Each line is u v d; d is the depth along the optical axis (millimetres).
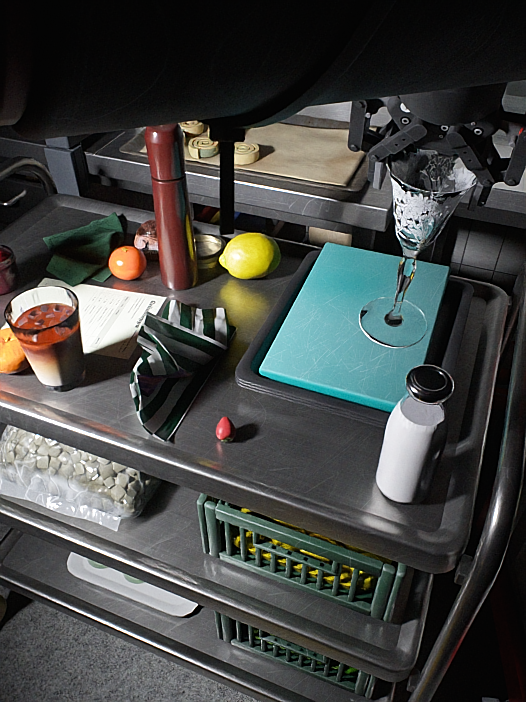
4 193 1498
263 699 1091
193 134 1347
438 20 111
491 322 884
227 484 675
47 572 1264
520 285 928
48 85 87
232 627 1163
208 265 1002
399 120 461
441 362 801
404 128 463
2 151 1396
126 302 936
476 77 146
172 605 1207
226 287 965
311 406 748
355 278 902
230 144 138
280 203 1199
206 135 1354
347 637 857
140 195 1749
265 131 1373
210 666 1113
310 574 903
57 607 1216
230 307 926
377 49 111
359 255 942
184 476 699
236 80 103
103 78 89
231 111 118
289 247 1035
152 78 93
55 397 787
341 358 786
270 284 970
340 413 738
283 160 1261
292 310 855
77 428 732
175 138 802
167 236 894
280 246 1040
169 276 941
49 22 78
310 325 832
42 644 1373
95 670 1331
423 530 641
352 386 752
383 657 829
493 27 122
